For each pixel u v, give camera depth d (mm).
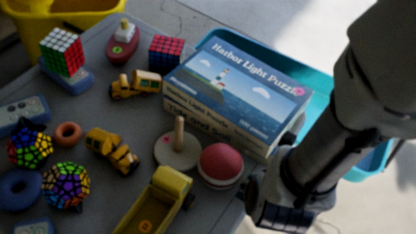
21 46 1983
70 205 671
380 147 1444
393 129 270
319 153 336
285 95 809
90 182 740
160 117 854
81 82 855
